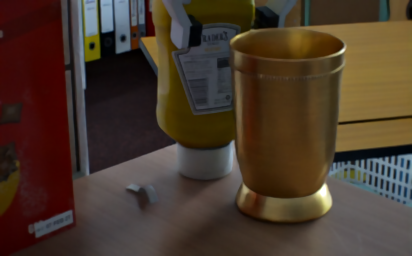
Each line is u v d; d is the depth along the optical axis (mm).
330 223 580
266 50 608
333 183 639
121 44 3836
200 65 615
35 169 542
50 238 564
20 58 513
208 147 640
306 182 574
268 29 604
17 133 525
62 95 544
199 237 565
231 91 631
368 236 562
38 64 524
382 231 568
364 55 1504
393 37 1613
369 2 3355
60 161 555
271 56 610
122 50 3849
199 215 594
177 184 641
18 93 518
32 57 519
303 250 547
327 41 593
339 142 1138
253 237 564
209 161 641
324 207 591
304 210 581
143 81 3723
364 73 1410
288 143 558
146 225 581
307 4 3578
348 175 2541
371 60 1477
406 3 2950
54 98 540
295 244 554
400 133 1165
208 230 574
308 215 582
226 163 650
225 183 642
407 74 1404
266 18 607
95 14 3694
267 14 608
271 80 542
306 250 547
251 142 568
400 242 553
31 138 534
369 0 3352
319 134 562
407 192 2406
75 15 620
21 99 521
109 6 3735
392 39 1601
